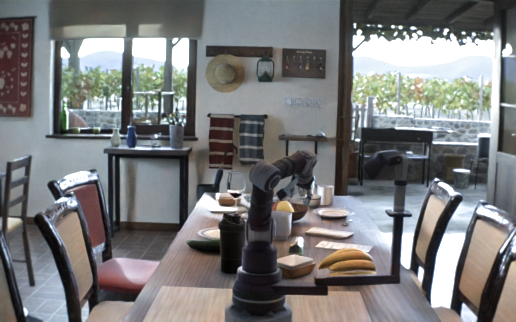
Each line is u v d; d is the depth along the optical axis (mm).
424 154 9308
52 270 4597
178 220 6015
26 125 5918
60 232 2276
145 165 5954
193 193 5982
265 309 1567
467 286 2507
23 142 5939
